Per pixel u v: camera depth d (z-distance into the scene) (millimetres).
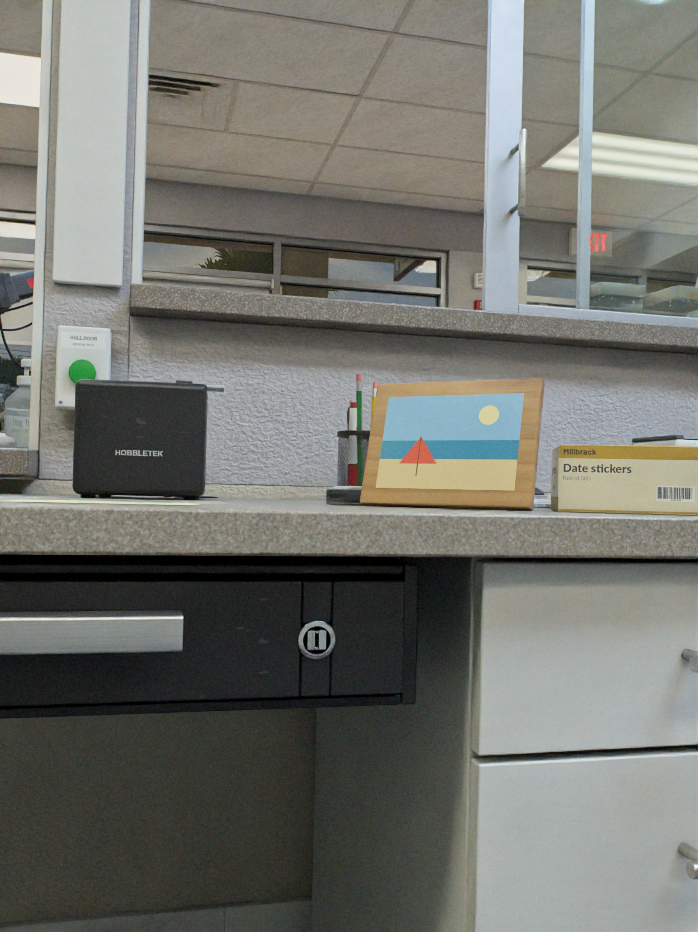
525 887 648
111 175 1228
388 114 4438
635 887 669
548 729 654
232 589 598
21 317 5284
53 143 1223
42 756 1208
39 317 1215
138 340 1247
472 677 659
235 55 3876
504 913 643
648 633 675
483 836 640
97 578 952
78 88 1219
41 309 1215
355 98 4270
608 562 670
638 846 670
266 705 614
